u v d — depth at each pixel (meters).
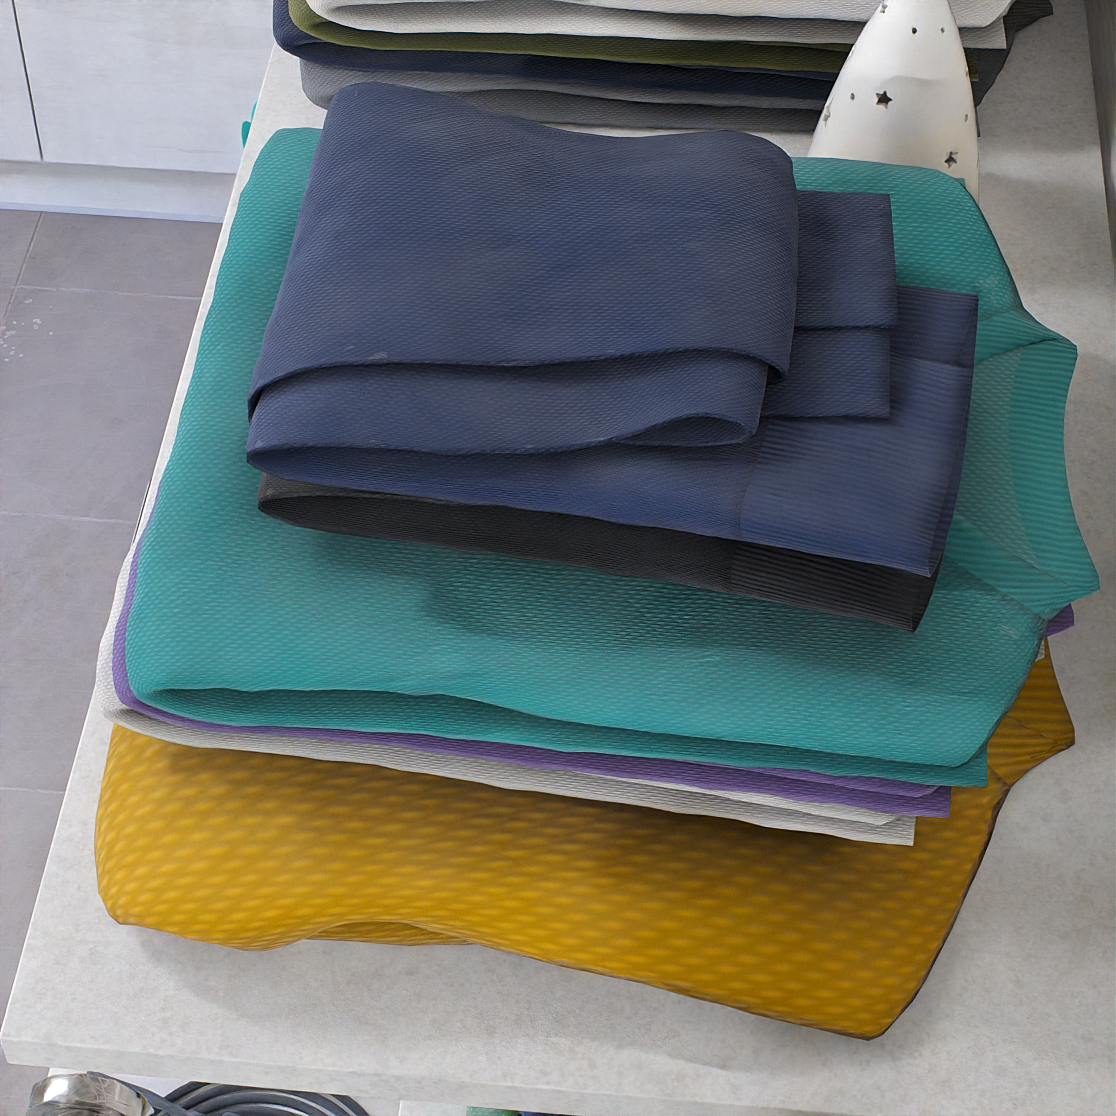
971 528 0.819
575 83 1.093
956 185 0.927
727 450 0.768
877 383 0.788
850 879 0.795
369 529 0.794
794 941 0.774
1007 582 0.804
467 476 0.762
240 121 3.397
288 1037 0.777
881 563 0.737
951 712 0.752
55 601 3.118
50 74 3.363
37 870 2.835
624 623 0.782
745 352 0.776
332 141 0.852
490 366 0.777
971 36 1.055
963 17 1.043
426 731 0.762
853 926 0.784
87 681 3.029
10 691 3.016
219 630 0.769
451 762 0.792
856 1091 0.766
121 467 3.282
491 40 1.077
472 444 0.757
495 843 0.780
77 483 3.261
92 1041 0.775
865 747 0.740
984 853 0.823
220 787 0.795
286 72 1.123
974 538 0.816
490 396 0.769
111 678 0.798
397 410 0.761
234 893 0.769
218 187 3.579
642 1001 0.788
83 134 3.441
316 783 0.794
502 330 0.781
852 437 0.776
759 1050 0.776
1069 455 0.959
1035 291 1.025
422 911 0.767
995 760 0.849
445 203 0.819
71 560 3.166
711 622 0.783
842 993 0.771
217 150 3.441
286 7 1.098
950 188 0.926
